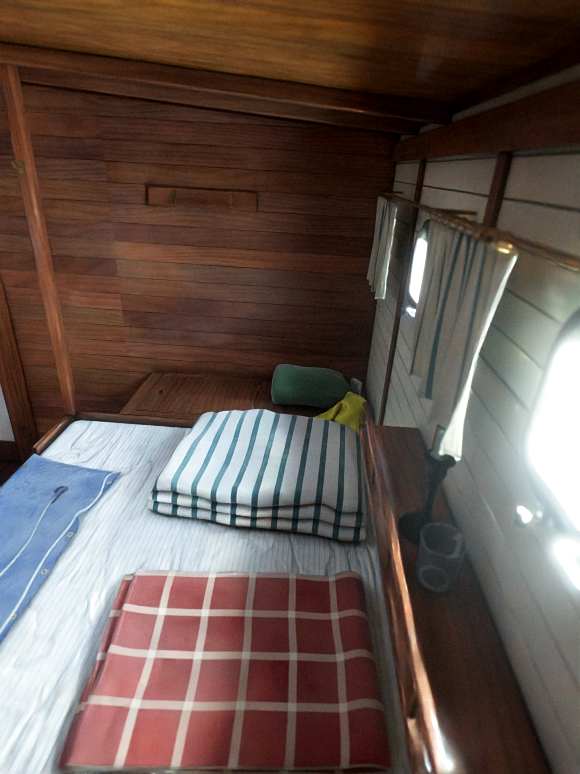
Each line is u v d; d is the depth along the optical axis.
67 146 2.027
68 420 2.015
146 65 1.160
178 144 2.000
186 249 2.198
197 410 2.122
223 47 0.890
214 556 1.374
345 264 2.188
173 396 2.235
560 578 0.559
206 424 1.810
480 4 0.516
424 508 0.875
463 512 0.898
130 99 1.930
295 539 1.453
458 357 0.716
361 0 0.554
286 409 2.178
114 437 1.937
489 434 0.800
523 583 0.648
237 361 2.446
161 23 0.778
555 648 0.560
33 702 0.980
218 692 0.990
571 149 0.606
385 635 1.176
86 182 2.089
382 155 1.975
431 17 0.578
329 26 0.670
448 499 0.991
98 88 1.559
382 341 2.005
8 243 2.233
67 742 0.894
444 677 0.641
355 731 0.923
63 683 1.019
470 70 0.806
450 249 0.803
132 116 1.961
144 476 1.702
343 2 0.569
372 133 1.940
